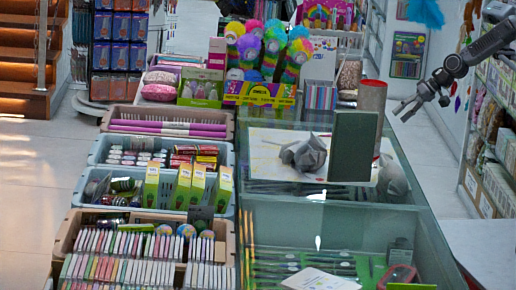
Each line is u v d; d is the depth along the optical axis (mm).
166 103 3803
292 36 3832
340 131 3017
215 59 4060
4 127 6130
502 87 4987
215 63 4065
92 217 2699
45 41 6259
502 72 5005
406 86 7439
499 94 5032
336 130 3015
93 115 6242
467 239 3081
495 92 5122
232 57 3842
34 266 4394
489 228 3179
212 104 3787
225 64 3872
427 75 7313
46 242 4638
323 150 3160
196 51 8357
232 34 3788
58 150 5825
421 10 1834
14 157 5654
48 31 6602
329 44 3990
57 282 2465
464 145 5644
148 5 6075
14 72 6457
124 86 6197
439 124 6798
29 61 6407
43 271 4357
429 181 5855
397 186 2992
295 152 3098
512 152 4750
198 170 2947
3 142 5873
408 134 6683
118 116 3698
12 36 6607
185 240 2659
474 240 3078
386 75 7413
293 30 3836
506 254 2995
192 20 9499
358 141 3039
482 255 2975
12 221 4825
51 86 6445
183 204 2838
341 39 3994
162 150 3344
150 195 2824
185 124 3549
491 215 5052
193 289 2331
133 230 2659
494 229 3174
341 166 3052
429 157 6268
